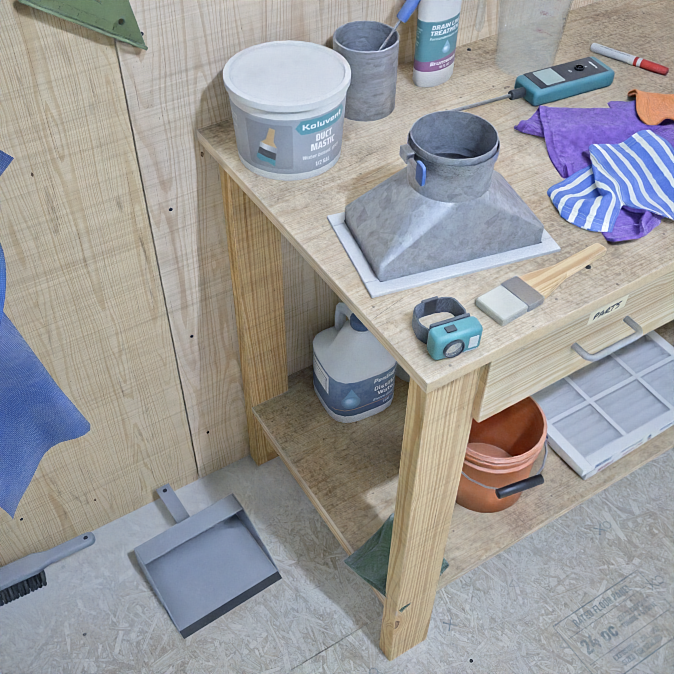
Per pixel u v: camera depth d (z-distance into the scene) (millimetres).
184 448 1791
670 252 1098
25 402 1408
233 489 1877
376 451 1685
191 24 1175
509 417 1613
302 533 1802
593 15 1557
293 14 1254
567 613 1682
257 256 1482
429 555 1366
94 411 1568
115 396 1573
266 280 1534
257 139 1157
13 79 1089
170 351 1576
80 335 1430
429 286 1051
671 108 1324
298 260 1607
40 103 1129
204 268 1487
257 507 1846
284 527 1812
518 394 1122
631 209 1135
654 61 1441
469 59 1442
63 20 1075
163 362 1585
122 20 1117
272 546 1781
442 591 1713
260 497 1863
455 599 1701
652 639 1647
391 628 1516
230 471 1909
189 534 1722
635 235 1100
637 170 1186
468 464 1482
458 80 1394
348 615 1677
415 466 1138
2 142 1135
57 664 1606
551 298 1038
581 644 1639
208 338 1610
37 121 1143
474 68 1421
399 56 1418
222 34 1211
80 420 1506
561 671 1602
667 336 1908
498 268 1075
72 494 1688
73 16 1063
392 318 1012
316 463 1664
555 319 1013
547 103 1346
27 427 1446
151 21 1140
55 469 1612
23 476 1465
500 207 1042
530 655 1623
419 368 957
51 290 1337
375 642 1639
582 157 1235
